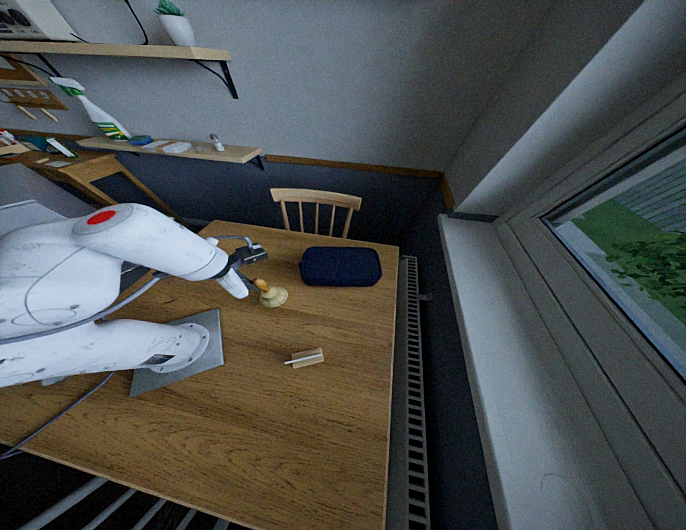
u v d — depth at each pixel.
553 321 0.389
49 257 0.155
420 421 0.438
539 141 0.426
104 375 0.388
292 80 0.672
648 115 0.332
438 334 0.535
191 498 0.282
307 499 0.284
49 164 0.989
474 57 0.543
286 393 0.375
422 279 0.763
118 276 0.193
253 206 1.378
